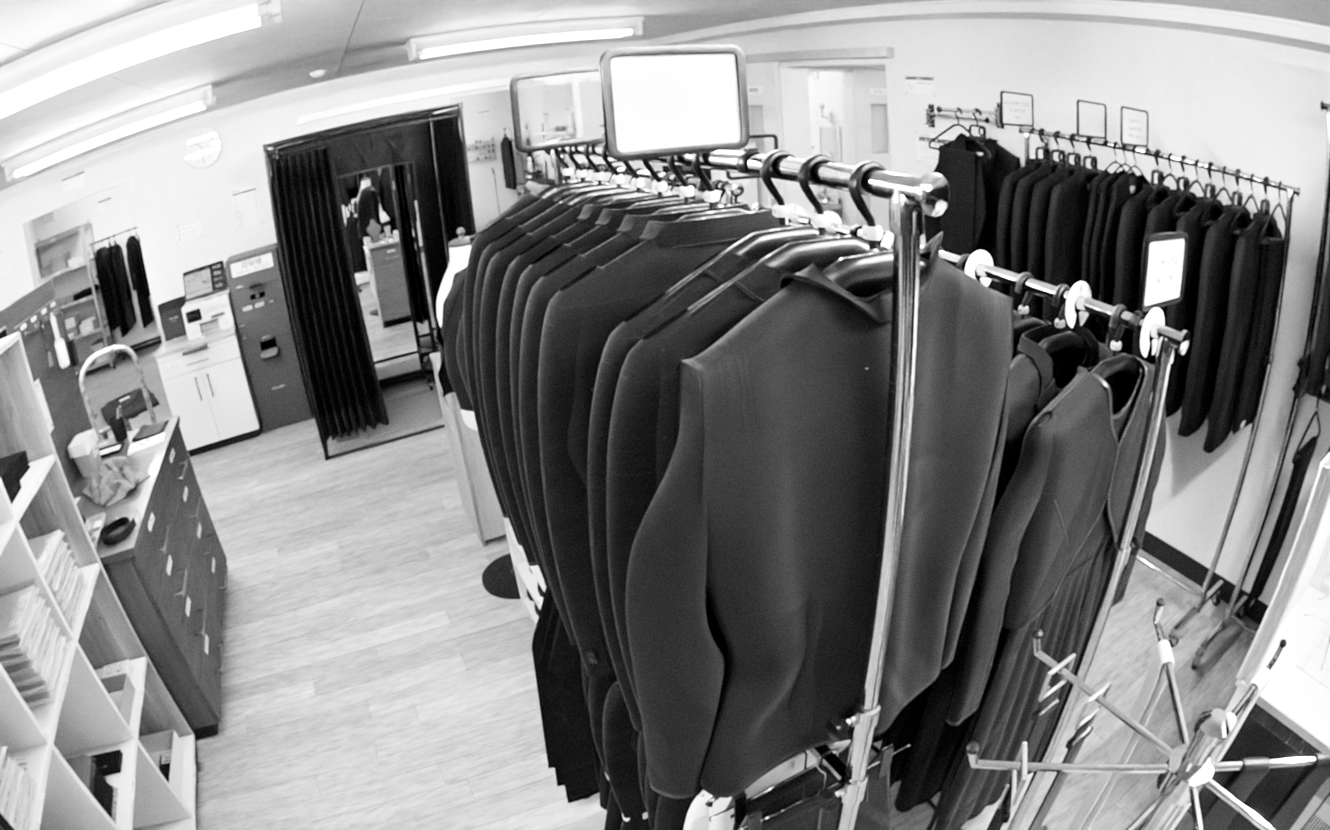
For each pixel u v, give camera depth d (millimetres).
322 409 4284
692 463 659
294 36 2252
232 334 4396
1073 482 1051
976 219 3054
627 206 1079
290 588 3171
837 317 664
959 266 1304
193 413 4453
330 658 2737
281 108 4366
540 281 938
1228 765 460
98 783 1365
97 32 1105
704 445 645
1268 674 536
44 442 1614
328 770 2200
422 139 4856
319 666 2690
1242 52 1780
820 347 672
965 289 730
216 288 4441
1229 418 2058
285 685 2579
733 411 642
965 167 2992
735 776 869
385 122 4748
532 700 2535
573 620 1066
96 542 1892
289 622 2942
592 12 3296
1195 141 2153
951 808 1400
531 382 974
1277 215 1919
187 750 2111
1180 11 1797
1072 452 1014
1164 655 598
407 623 2942
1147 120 2088
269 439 4739
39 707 1229
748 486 680
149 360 7144
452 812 2072
